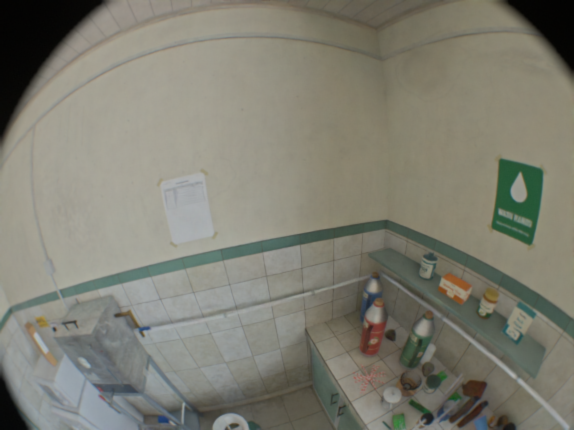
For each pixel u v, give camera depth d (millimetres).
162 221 764
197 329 1028
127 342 738
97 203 580
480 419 471
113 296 727
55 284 518
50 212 422
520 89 218
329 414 1292
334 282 1259
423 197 916
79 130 376
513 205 467
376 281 1154
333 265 1204
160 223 763
